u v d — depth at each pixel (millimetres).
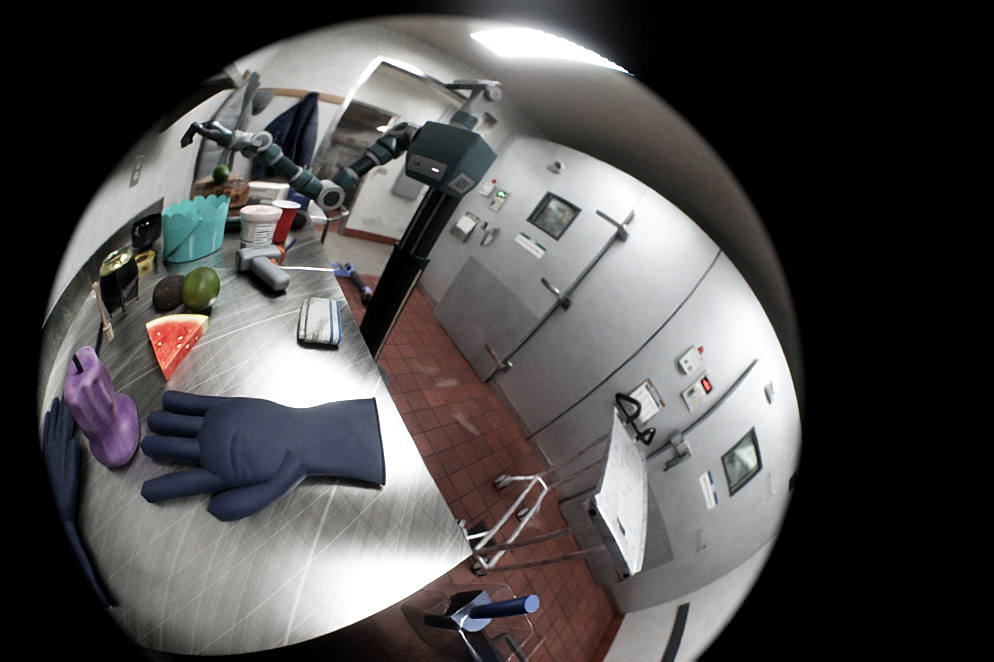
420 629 291
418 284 2780
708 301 611
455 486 1372
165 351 177
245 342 273
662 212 659
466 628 169
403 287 890
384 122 3276
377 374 356
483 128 1254
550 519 1532
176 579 81
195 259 302
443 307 2394
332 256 2453
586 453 1519
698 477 718
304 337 317
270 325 312
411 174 505
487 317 1998
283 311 342
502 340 1918
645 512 525
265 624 107
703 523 595
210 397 187
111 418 82
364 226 3072
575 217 1170
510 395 2034
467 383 2062
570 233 1250
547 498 1659
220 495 146
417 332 2192
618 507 472
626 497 529
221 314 275
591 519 433
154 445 124
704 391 738
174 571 85
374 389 336
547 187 1238
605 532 404
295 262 445
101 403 66
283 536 173
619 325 1216
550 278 1480
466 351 2246
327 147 4145
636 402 875
